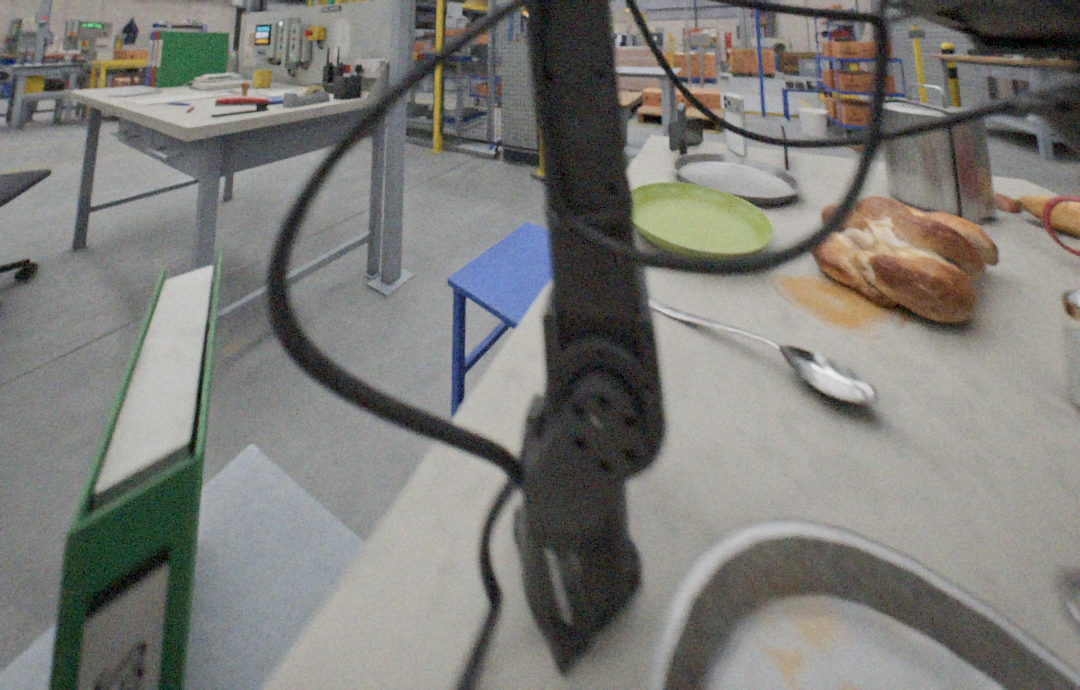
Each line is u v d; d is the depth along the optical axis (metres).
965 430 0.241
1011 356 0.297
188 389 0.255
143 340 0.300
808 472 0.218
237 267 1.543
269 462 0.455
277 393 0.983
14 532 0.705
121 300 1.347
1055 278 0.394
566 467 0.154
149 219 1.976
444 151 3.196
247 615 0.333
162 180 2.549
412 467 0.809
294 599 0.343
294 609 0.337
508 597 0.170
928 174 0.548
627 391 0.158
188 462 0.203
